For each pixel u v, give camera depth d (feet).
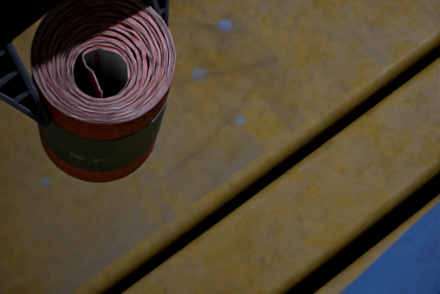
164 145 1.867
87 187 1.841
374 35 1.937
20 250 1.794
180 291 1.738
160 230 1.788
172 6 2.012
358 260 1.741
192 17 1.995
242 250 1.763
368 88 1.888
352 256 1.848
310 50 1.934
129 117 1.234
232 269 1.748
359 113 1.952
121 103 1.237
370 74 1.897
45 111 1.251
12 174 1.868
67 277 1.762
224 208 1.831
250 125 1.869
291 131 1.856
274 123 1.867
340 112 1.873
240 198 1.846
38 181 1.856
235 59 1.940
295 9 1.981
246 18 1.982
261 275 1.738
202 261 1.760
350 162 1.823
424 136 1.833
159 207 1.809
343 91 1.885
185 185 1.824
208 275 1.747
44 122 1.262
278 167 1.854
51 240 1.798
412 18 1.947
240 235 1.776
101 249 1.781
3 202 1.842
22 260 1.785
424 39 1.923
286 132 1.856
